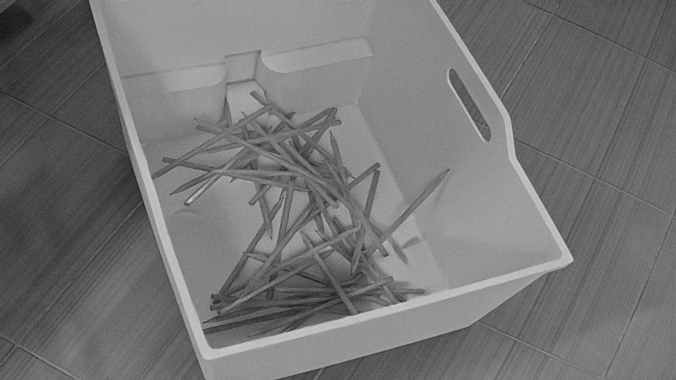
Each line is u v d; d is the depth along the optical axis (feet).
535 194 2.257
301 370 2.693
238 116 3.141
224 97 3.106
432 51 2.586
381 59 3.017
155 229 2.669
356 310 2.759
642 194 3.372
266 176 3.169
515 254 2.434
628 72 3.761
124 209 3.021
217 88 2.969
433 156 2.821
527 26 3.830
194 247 2.965
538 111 3.541
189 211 3.043
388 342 2.654
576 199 3.310
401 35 2.779
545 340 2.943
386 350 2.849
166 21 2.617
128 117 2.112
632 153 3.488
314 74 3.081
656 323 3.037
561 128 3.506
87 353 2.698
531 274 2.121
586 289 3.083
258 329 2.730
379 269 3.012
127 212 3.016
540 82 3.638
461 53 2.402
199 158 3.174
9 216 2.939
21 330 2.708
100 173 3.091
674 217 3.336
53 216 2.965
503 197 2.411
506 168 2.343
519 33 3.795
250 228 3.037
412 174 3.053
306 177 3.013
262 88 3.158
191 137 3.223
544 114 3.536
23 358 2.653
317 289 2.814
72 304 2.788
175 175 3.119
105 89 3.308
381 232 3.099
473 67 2.361
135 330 2.769
